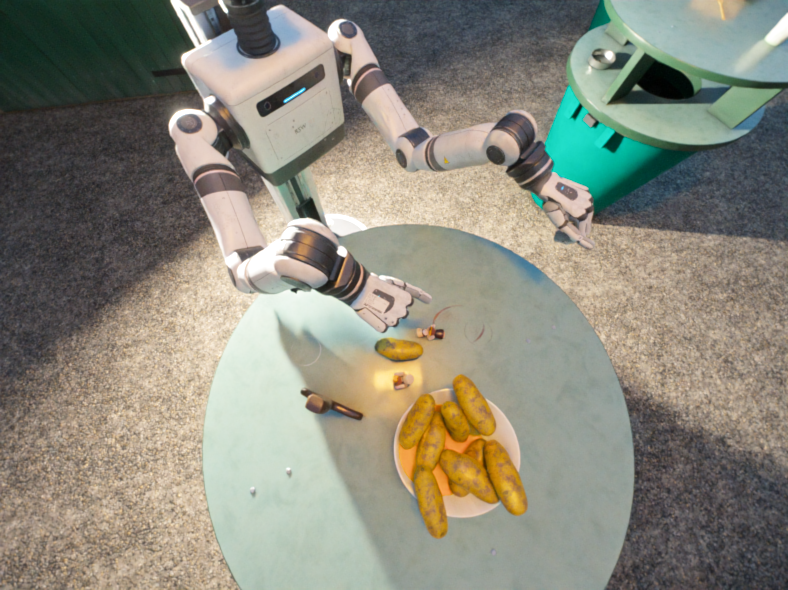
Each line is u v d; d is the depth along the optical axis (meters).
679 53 0.952
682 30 0.996
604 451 0.539
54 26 1.828
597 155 1.380
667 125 1.169
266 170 0.729
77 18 1.814
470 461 0.441
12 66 1.969
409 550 0.485
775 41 0.961
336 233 1.562
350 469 0.526
